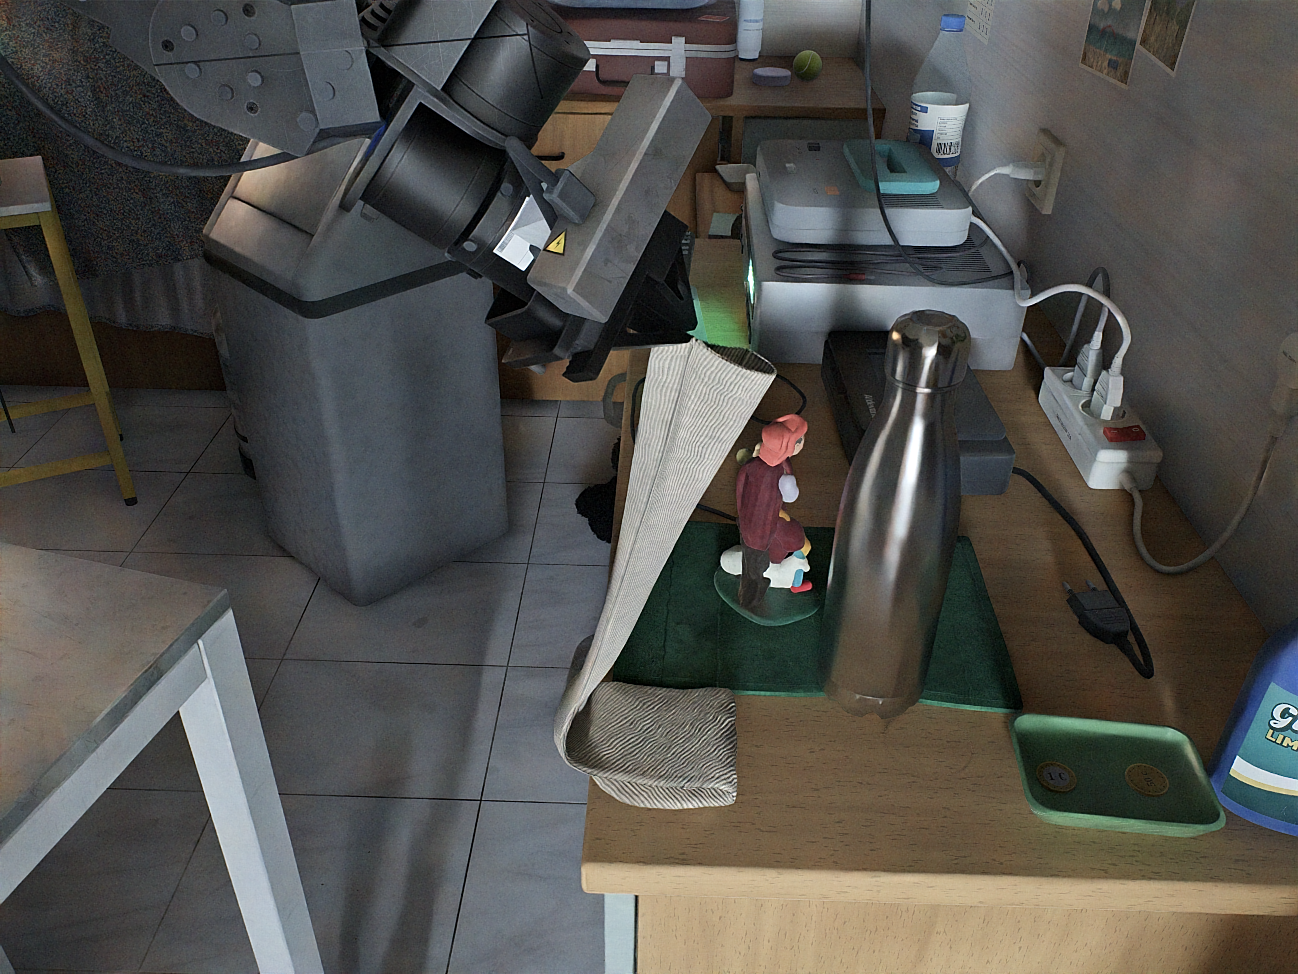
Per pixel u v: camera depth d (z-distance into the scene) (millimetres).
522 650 1918
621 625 627
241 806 797
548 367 2597
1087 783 637
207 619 710
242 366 1924
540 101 443
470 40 423
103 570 741
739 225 1560
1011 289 1045
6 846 573
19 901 1471
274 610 1999
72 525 2215
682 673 711
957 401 942
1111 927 623
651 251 492
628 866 588
